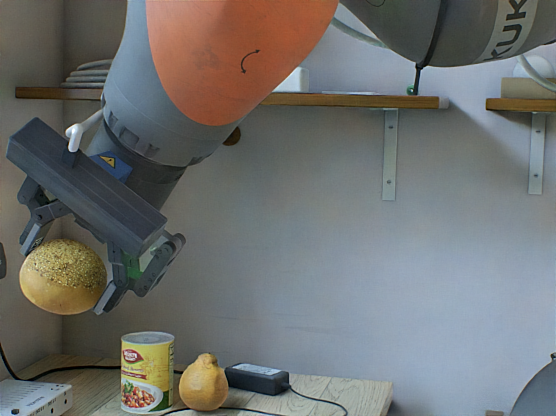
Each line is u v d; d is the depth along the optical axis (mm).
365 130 1652
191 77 690
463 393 1657
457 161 1624
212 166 1714
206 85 693
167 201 1738
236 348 1736
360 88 1647
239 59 678
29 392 1395
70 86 1532
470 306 1641
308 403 1496
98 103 1748
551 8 746
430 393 1669
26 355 1670
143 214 718
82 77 1531
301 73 1415
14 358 1628
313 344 1705
